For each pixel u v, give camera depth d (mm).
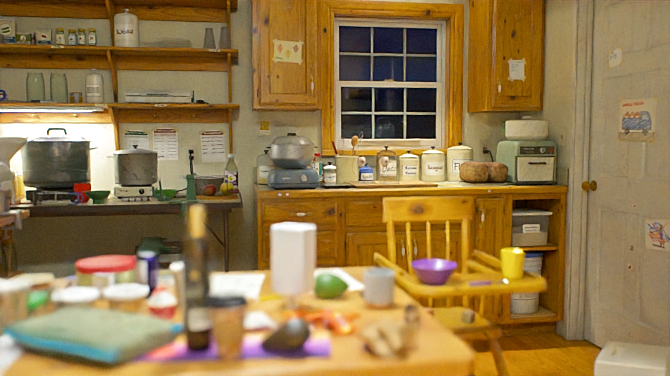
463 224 2225
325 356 1175
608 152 3293
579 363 3173
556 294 3644
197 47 3704
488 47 3703
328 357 1175
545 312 3688
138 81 3661
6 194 2636
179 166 3743
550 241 3702
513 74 3732
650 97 2958
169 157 3727
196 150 3748
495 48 3690
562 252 3567
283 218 3244
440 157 3815
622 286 3200
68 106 3400
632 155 3090
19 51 3451
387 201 2168
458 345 1244
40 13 3519
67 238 3663
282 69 3486
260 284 1783
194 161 3751
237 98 3770
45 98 3578
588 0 3387
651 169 2959
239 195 3566
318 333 1317
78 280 1712
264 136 3818
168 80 3690
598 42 3357
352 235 3321
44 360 1166
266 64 3460
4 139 2533
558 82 3614
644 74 2990
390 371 1150
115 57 3580
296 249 1475
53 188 3204
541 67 3773
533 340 3544
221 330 1147
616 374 2274
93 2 3536
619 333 3219
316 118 3866
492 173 3532
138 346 1170
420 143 4077
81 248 3681
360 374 1140
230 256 3842
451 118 4008
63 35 3418
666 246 2859
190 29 3689
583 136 3457
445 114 4073
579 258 3515
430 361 1164
